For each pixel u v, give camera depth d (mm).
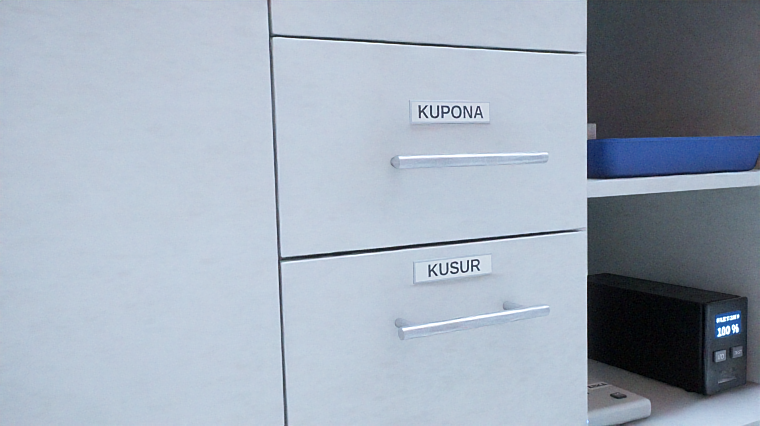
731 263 1172
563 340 780
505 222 731
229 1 580
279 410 624
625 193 857
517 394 753
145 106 554
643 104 1306
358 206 649
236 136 590
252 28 591
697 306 1080
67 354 538
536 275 756
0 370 517
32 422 529
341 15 629
